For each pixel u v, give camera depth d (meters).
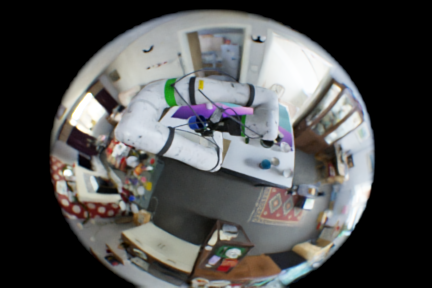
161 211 1.289
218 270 0.357
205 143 0.498
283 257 0.459
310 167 1.376
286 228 0.975
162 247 0.637
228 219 1.211
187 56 0.758
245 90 0.229
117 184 1.439
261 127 0.280
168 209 1.306
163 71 1.086
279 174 0.652
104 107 1.445
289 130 0.807
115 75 0.828
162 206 1.326
